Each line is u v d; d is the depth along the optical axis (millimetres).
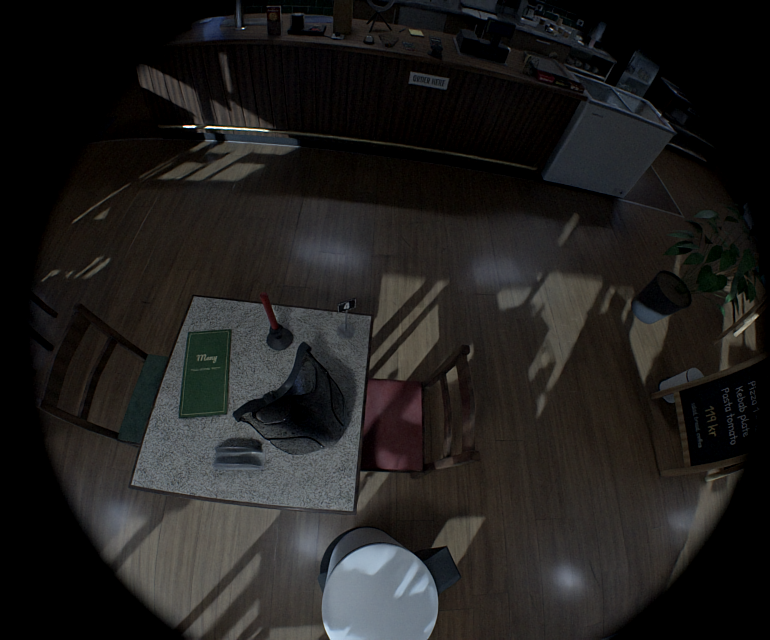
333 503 937
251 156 2688
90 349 1717
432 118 2574
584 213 3019
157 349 1792
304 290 2130
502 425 1900
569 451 1882
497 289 2384
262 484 930
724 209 3819
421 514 1612
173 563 1324
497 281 2421
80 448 1464
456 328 2170
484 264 2482
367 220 2514
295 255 2252
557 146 2850
